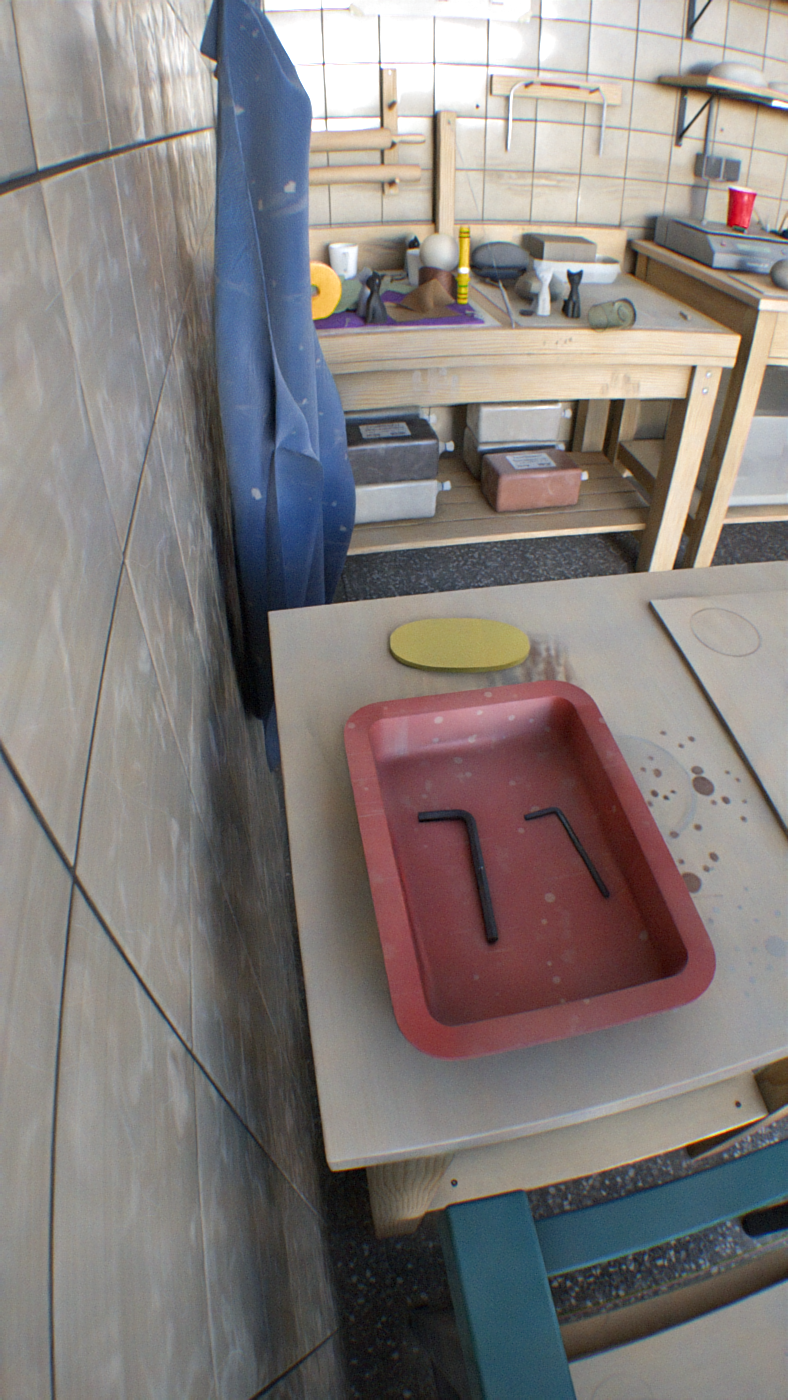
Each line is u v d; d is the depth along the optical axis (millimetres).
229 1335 223
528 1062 312
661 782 433
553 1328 235
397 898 344
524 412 2041
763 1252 817
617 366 1583
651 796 425
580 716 430
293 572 751
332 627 553
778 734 451
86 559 229
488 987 338
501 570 2120
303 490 723
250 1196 346
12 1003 126
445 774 440
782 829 400
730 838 399
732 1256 822
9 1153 108
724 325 1632
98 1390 107
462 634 535
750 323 1516
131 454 322
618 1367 539
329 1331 618
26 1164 113
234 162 517
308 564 755
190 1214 218
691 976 304
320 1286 627
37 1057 131
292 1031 900
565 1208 914
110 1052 179
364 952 359
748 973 335
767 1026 312
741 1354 526
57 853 169
